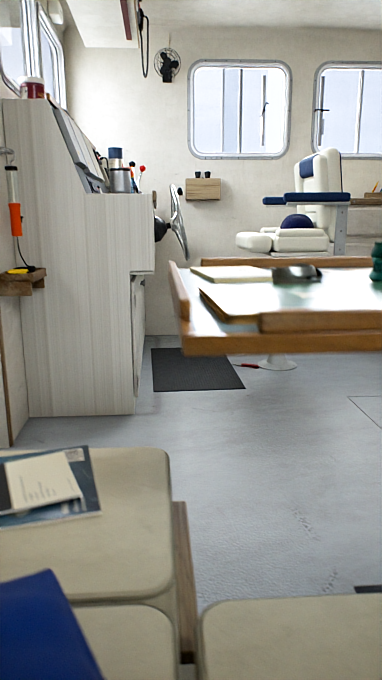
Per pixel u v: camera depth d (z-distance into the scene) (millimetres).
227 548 1303
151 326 3690
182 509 859
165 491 724
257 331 478
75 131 2232
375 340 475
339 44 3314
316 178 2496
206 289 672
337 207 2508
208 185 3376
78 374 2142
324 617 491
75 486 706
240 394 2444
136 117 3344
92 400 2174
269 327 465
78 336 2102
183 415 2186
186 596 661
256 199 3519
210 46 3269
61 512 657
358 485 1607
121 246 2025
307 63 3329
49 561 571
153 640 467
